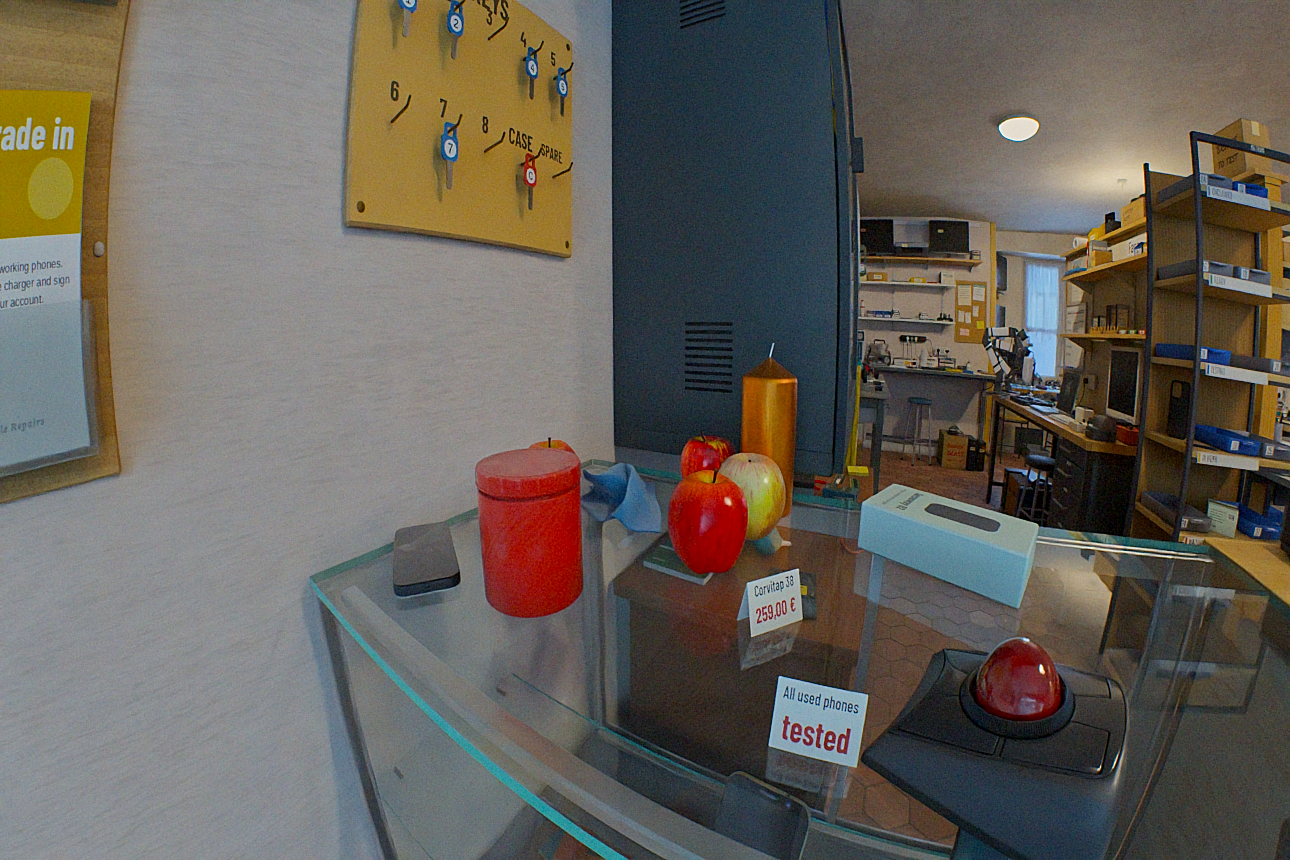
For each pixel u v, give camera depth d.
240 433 0.309
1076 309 2.465
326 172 0.359
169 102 0.216
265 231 0.313
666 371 0.779
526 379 0.642
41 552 0.151
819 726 0.201
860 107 2.434
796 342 0.649
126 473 0.218
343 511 0.406
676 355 0.765
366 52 0.360
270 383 0.332
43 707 0.138
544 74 0.595
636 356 0.809
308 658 0.367
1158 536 0.985
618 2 0.738
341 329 0.394
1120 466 1.378
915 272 4.672
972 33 1.465
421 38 0.413
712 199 0.695
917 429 4.867
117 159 0.187
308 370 0.365
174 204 0.237
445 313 0.509
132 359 0.220
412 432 0.479
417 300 0.472
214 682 0.278
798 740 0.204
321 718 0.375
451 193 0.481
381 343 0.436
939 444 4.533
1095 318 2.001
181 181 0.239
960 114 2.190
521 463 0.353
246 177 0.290
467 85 0.480
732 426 0.723
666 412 0.788
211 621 0.281
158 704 0.229
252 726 0.307
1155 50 0.927
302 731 0.354
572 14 0.657
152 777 0.213
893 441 5.054
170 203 0.234
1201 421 0.846
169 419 0.251
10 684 0.115
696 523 0.371
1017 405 2.506
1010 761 0.131
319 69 0.332
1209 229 0.747
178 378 0.256
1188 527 0.757
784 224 0.636
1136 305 1.628
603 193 0.779
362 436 0.423
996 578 0.292
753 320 0.683
